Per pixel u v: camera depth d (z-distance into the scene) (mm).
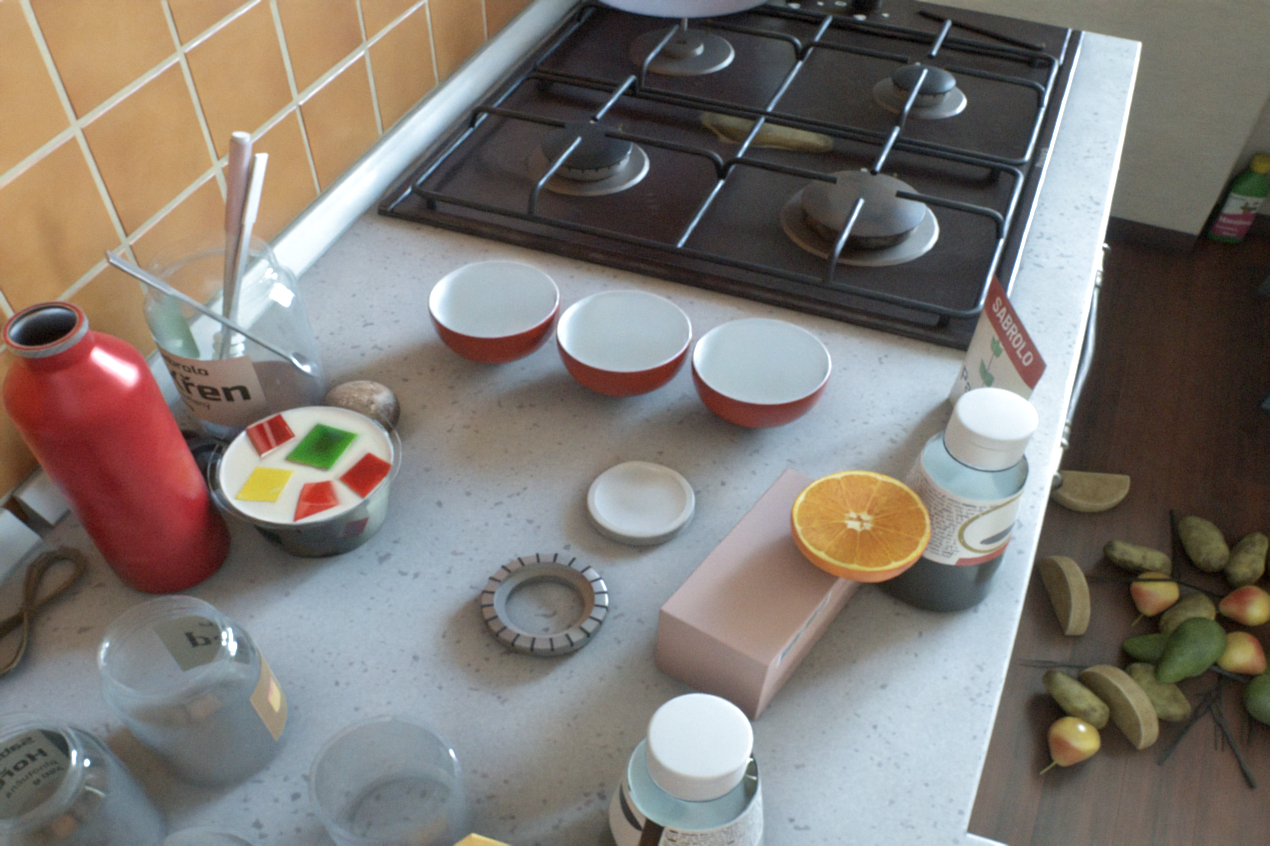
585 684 644
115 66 662
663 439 776
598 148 973
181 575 669
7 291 643
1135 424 1923
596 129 994
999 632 670
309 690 639
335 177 934
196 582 681
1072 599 1604
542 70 1083
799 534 593
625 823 504
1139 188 2186
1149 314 2125
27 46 595
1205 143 2061
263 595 684
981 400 590
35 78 608
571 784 601
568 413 793
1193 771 1475
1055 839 1411
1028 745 1504
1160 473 1846
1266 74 1918
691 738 455
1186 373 2013
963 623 674
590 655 657
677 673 640
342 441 695
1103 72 1138
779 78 1106
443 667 651
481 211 948
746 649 578
